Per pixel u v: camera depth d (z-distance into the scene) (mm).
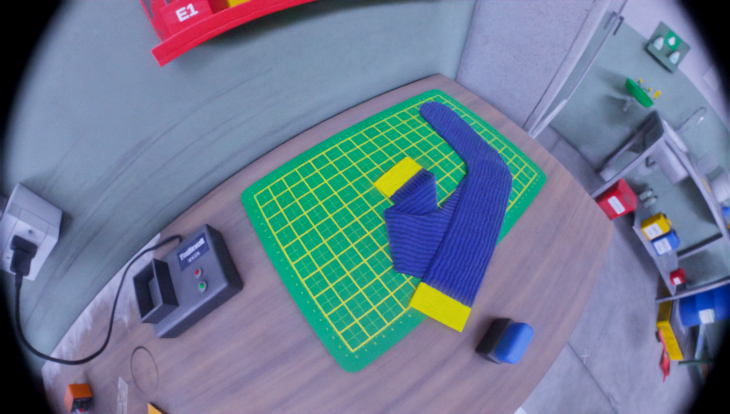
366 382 197
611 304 942
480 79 470
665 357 591
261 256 261
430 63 428
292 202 293
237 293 239
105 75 95
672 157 563
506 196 287
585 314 945
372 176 311
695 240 613
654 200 942
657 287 915
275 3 126
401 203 282
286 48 232
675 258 809
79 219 144
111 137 140
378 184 299
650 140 725
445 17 331
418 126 359
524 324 166
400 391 192
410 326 223
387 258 258
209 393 176
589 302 976
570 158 1538
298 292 240
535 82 354
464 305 230
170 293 187
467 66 474
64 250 132
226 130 266
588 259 249
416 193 278
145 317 155
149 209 244
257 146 328
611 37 721
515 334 164
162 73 147
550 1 207
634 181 1140
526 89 383
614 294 971
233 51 190
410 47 358
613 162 1282
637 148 998
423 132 352
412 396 189
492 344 185
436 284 237
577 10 179
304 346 214
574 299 224
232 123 265
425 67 431
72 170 111
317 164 322
